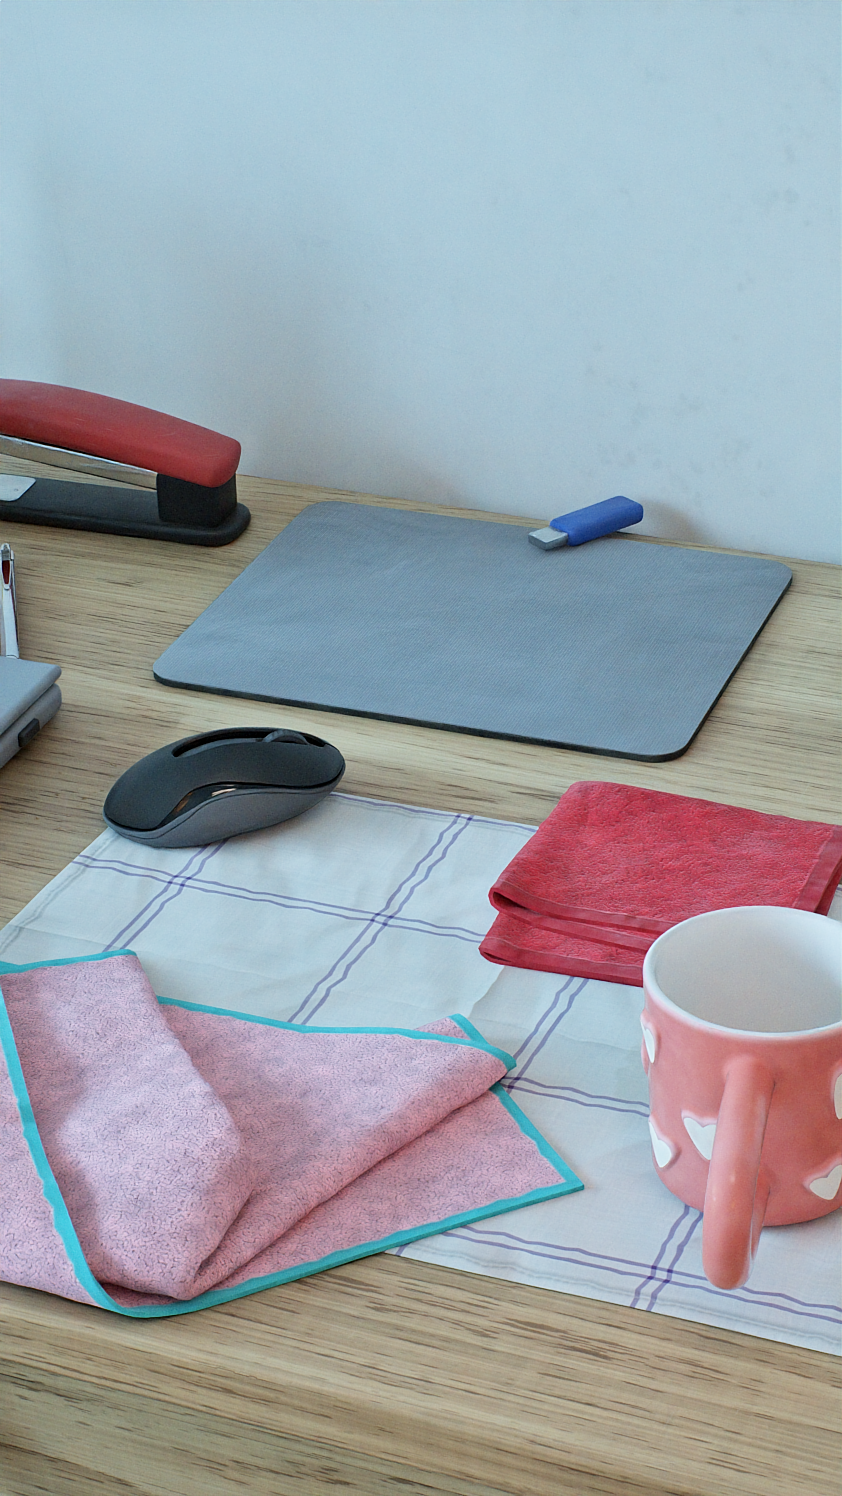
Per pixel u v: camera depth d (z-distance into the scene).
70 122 1.503
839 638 1.368
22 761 1.283
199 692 1.333
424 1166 1.033
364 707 1.310
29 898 1.189
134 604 1.408
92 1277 0.965
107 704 1.325
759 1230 0.966
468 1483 0.989
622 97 1.393
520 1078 1.080
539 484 1.494
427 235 1.458
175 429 1.455
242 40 1.450
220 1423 1.018
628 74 1.387
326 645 1.361
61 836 1.230
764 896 1.167
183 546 1.460
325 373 1.511
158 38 1.466
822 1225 1.005
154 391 1.552
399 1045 1.080
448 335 1.477
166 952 1.153
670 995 1.020
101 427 1.450
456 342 1.477
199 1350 0.958
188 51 1.463
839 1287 0.978
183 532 1.458
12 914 1.180
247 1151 1.001
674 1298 0.975
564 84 1.400
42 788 1.263
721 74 1.371
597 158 1.410
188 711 1.318
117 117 1.492
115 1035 1.084
